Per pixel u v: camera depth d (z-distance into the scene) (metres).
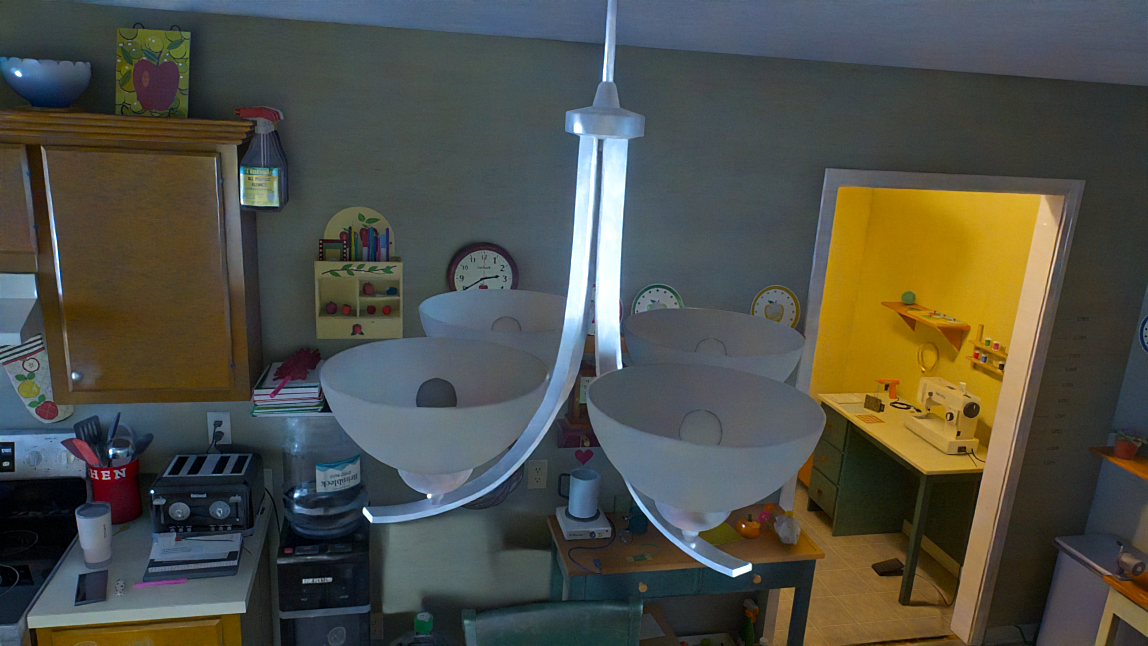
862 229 5.273
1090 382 3.604
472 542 3.174
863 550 4.667
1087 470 3.743
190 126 2.245
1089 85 3.194
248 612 2.539
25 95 2.244
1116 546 3.522
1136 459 3.516
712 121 2.911
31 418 2.699
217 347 2.446
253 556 2.558
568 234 2.914
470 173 2.782
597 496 3.072
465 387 1.054
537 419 1.049
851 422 4.601
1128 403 3.614
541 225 2.884
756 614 3.477
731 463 0.783
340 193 2.710
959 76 3.066
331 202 2.712
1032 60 2.336
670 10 1.646
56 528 2.638
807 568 3.080
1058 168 3.268
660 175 2.926
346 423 0.870
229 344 2.456
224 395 2.510
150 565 2.413
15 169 2.204
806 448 0.818
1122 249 3.443
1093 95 3.210
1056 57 2.186
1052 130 3.214
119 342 2.383
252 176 2.336
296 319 2.793
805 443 0.811
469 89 2.705
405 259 2.816
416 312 2.875
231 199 2.359
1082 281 3.445
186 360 2.438
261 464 2.800
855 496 4.748
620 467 0.854
